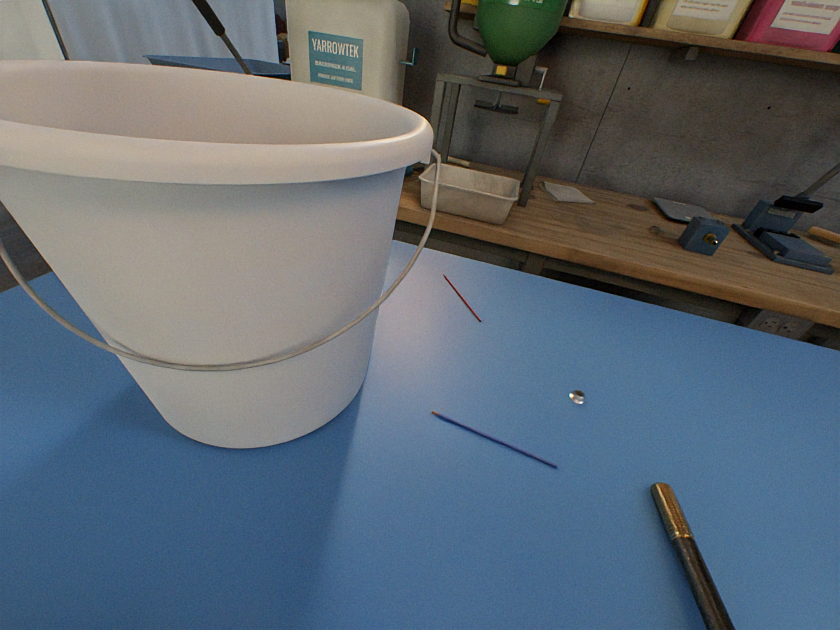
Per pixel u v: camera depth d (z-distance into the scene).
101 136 0.127
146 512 0.274
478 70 1.225
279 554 0.264
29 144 0.123
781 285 0.805
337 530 0.282
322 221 0.194
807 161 1.106
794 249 0.911
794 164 1.119
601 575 0.281
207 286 0.189
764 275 0.840
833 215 1.162
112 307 0.201
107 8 1.417
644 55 1.079
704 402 0.456
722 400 0.464
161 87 0.312
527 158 1.335
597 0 0.934
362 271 0.250
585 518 0.315
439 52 1.229
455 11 0.891
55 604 0.226
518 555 0.284
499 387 0.430
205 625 0.228
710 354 0.544
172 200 0.155
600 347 0.522
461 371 0.444
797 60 0.879
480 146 1.360
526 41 0.836
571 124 1.234
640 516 0.323
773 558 0.309
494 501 0.317
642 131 1.186
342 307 0.253
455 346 0.481
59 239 0.173
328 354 0.276
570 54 1.129
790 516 0.343
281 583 0.250
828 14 0.833
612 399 0.439
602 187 1.316
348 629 0.235
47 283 0.475
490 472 0.339
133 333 0.215
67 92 0.260
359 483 0.314
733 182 1.191
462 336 0.500
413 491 0.315
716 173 1.191
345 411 0.373
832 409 0.478
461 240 0.937
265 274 0.196
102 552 0.251
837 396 0.502
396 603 0.249
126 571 0.244
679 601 0.273
